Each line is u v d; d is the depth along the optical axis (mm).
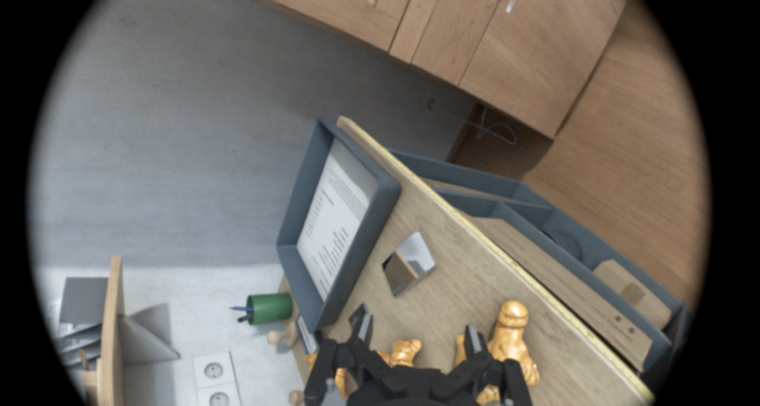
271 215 1110
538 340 280
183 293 762
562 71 822
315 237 651
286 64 835
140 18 604
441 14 548
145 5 594
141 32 622
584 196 967
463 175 892
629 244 847
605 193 914
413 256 415
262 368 684
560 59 787
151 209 875
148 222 893
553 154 1060
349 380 531
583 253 893
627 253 850
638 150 838
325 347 214
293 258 698
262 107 873
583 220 966
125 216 844
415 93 1106
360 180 528
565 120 1028
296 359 715
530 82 781
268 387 651
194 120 800
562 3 670
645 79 814
